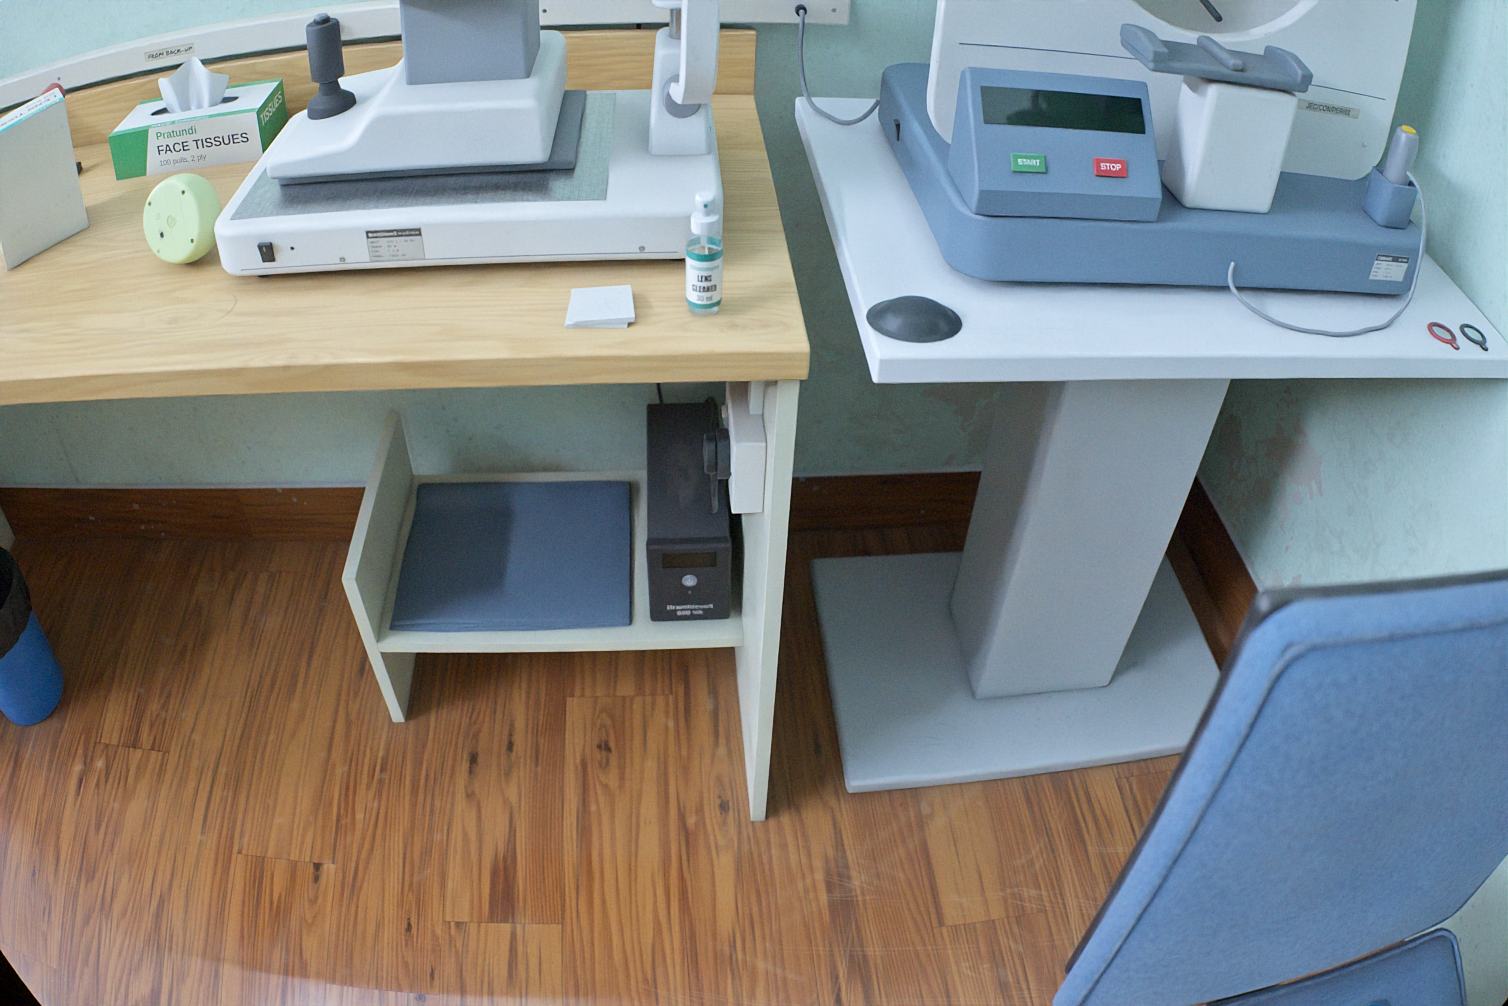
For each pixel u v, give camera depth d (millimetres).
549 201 845
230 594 1520
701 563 1259
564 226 839
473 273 868
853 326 1497
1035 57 893
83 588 1481
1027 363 820
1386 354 861
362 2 1112
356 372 769
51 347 759
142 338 774
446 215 824
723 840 1270
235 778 1255
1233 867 509
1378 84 925
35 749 1204
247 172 1027
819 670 1501
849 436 1626
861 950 1154
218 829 1184
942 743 1372
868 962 1140
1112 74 909
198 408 1453
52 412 1415
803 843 1273
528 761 1343
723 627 1328
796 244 1403
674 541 1244
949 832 1293
